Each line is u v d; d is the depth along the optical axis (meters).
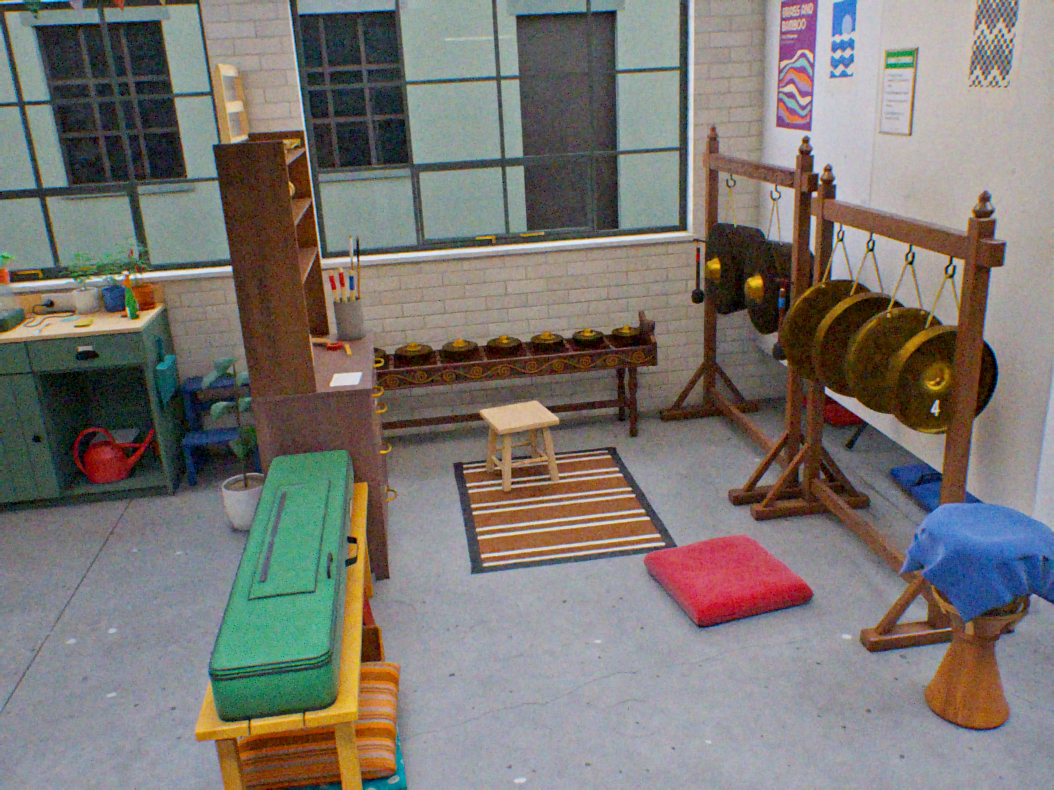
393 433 5.130
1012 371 3.044
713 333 5.014
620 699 2.864
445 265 4.875
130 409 4.854
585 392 5.222
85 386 4.781
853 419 4.914
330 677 2.184
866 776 2.502
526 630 3.251
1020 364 3.000
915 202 3.515
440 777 2.582
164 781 2.623
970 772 2.496
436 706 2.878
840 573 3.505
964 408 2.787
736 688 2.886
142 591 3.648
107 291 4.496
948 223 3.318
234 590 2.458
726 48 4.735
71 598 3.624
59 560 3.933
